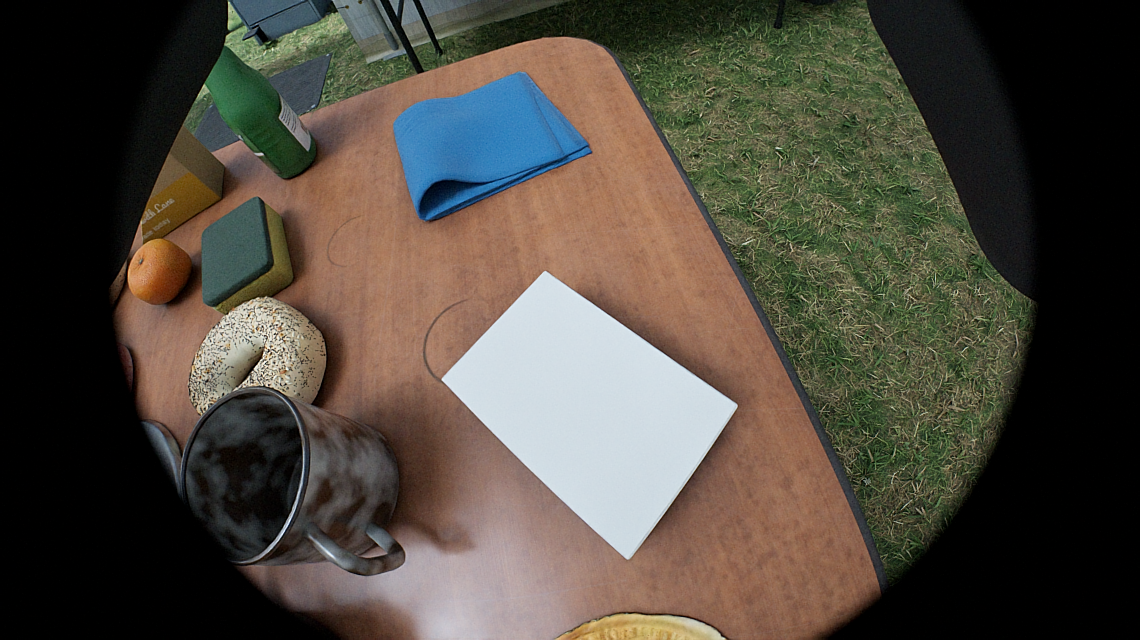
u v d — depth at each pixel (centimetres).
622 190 31.1
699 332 24.1
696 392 17.9
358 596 18.7
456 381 20.0
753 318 24.0
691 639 15.7
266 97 33.7
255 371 23.6
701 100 143.5
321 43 232.5
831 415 83.3
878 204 109.8
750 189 119.8
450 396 24.3
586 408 18.3
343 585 19.1
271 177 39.9
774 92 141.7
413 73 188.6
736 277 25.6
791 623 15.5
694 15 178.2
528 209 31.5
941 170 111.0
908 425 78.8
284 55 235.2
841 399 84.7
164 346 30.1
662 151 32.6
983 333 85.1
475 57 45.5
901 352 87.4
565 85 39.6
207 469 17.0
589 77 39.7
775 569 17.0
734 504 18.9
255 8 234.6
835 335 92.6
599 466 16.9
